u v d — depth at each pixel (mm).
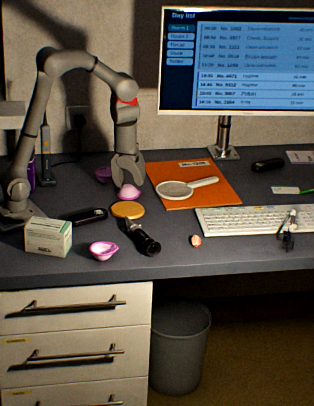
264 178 2572
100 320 2183
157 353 2687
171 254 2155
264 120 2753
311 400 2772
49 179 2471
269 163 2624
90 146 2686
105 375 2280
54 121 2620
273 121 2761
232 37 2275
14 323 2138
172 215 2340
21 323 2142
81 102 2605
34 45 2486
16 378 2229
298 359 2961
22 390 2253
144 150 2721
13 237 2199
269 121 2758
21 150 2183
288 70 2335
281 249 2199
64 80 2558
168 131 2710
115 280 2096
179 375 2712
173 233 2251
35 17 2445
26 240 2121
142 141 2711
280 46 2298
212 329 3097
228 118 2645
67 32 2485
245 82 2344
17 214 2244
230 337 3059
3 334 2149
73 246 2171
